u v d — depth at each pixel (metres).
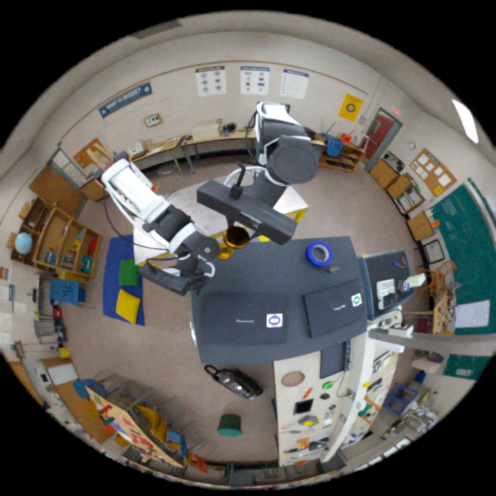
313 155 0.115
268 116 0.134
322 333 0.394
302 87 0.735
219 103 1.122
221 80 0.647
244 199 0.148
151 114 0.964
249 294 0.475
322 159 2.213
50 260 0.531
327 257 0.507
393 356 0.434
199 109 1.176
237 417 0.650
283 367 0.531
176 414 0.581
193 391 0.873
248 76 0.601
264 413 0.717
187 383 0.926
